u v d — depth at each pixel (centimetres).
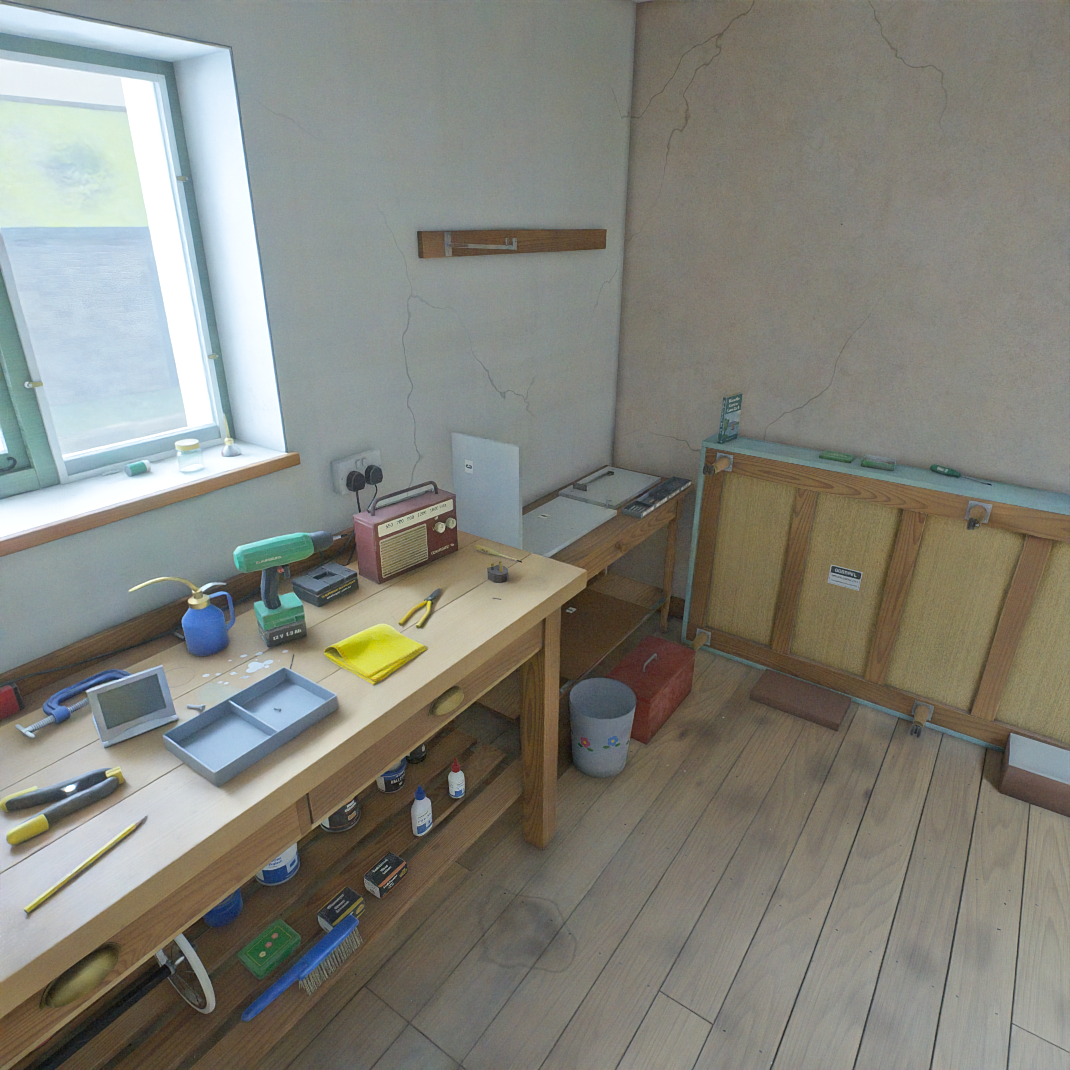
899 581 246.3
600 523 248.9
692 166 258.3
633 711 226.2
